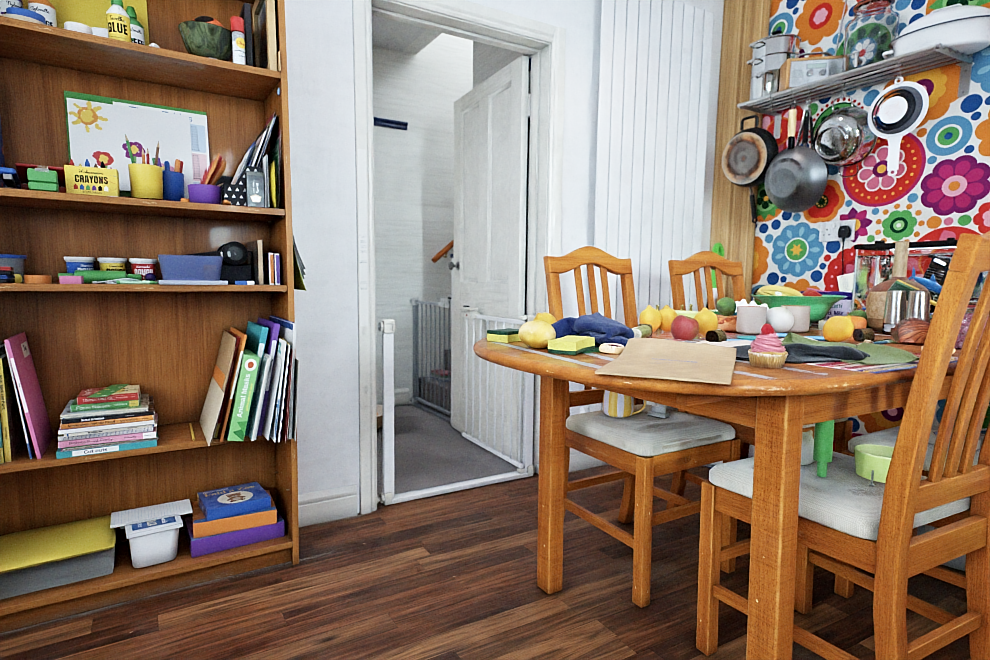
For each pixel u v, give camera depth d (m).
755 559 1.092
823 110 2.626
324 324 2.107
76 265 1.653
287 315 1.773
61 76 1.666
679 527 2.140
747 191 2.904
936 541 1.132
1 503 1.683
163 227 1.815
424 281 4.133
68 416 1.540
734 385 0.923
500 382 2.921
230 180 1.887
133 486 1.838
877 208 2.451
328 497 2.155
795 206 2.510
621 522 2.163
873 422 2.497
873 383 1.005
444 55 4.063
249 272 1.804
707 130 3.020
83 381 1.749
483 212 3.001
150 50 1.535
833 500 1.174
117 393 1.628
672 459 1.639
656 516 1.627
